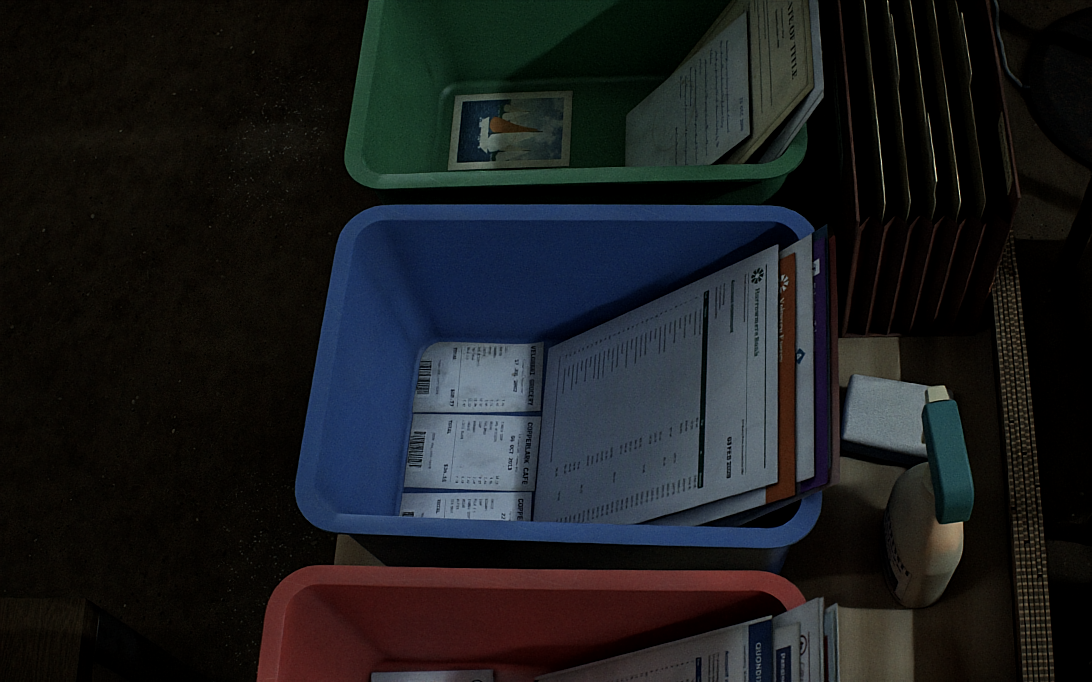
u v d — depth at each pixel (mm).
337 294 1128
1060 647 1654
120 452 1939
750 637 956
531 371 1302
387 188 1173
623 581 986
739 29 1269
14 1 2409
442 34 1408
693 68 1327
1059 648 1653
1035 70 2046
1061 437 1785
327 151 2150
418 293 1259
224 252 2082
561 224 1143
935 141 1207
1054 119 1998
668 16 1369
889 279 1198
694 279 1200
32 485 1929
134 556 1859
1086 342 1846
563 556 1095
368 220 1160
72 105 2266
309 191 2117
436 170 1425
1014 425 1143
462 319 1295
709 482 1067
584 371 1252
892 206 1209
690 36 1393
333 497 1091
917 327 1281
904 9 1229
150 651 1516
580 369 1258
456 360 1316
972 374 1255
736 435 1061
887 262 1179
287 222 2094
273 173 2142
